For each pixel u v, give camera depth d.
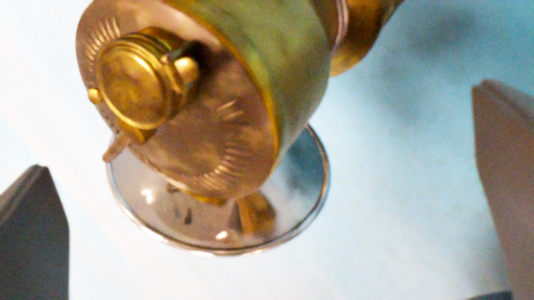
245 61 0.079
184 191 0.122
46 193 0.069
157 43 0.083
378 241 0.194
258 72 0.080
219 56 0.081
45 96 0.369
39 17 0.319
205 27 0.081
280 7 0.088
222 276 0.312
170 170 0.108
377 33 0.108
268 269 0.263
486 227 0.146
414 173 0.161
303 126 0.094
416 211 0.168
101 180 0.372
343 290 0.224
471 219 0.150
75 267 0.496
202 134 0.091
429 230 0.167
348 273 0.216
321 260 0.226
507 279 0.146
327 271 0.226
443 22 0.130
